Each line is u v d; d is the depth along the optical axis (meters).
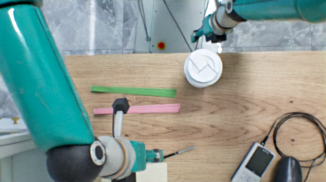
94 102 0.681
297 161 0.574
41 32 0.267
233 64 0.643
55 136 0.268
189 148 0.632
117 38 1.613
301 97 0.615
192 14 1.338
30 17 0.259
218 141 0.631
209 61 0.527
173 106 0.653
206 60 0.530
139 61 0.675
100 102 0.679
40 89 0.259
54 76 0.268
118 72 0.680
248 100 0.630
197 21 1.331
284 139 0.612
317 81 0.613
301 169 0.569
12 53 0.250
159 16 1.360
